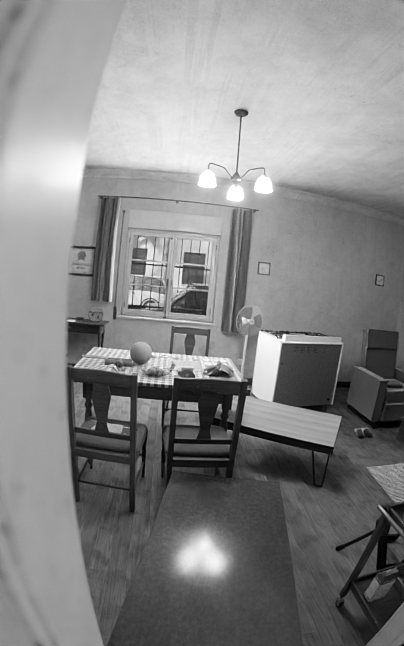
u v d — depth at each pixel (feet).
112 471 7.700
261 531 4.169
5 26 0.261
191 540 3.912
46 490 0.604
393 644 1.605
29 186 0.451
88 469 7.590
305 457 9.216
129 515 6.094
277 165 11.765
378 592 3.056
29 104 0.370
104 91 6.840
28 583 0.423
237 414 6.219
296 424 8.712
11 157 0.368
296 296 15.793
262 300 15.691
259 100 6.965
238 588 3.027
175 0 3.507
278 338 12.376
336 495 7.155
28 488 0.504
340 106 6.414
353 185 12.329
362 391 12.137
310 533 5.765
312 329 16.078
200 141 10.260
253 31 4.242
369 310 16.208
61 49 0.401
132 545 5.185
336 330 16.192
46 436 0.630
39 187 0.492
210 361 9.956
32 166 0.444
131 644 2.044
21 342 0.499
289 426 8.565
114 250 14.506
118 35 4.497
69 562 0.710
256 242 15.308
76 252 14.705
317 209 15.304
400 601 2.925
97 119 8.585
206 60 5.419
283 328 15.951
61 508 0.703
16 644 0.332
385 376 12.889
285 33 4.139
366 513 6.270
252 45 4.699
